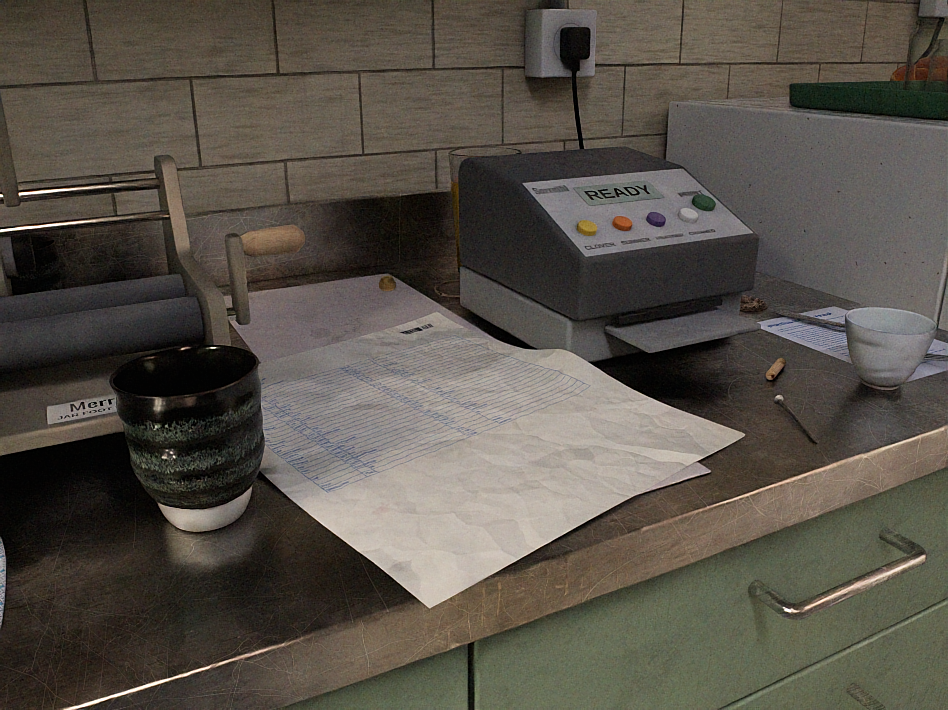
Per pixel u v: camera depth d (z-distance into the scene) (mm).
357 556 462
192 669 378
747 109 1059
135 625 407
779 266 1057
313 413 637
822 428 606
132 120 898
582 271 669
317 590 433
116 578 444
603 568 480
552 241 696
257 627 406
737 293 777
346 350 768
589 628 514
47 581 441
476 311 849
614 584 489
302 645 399
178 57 900
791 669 640
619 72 1165
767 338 792
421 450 577
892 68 1416
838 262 974
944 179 835
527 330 761
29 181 870
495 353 756
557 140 1153
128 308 563
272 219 988
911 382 685
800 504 550
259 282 1002
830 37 1327
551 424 614
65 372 584
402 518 495
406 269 1050
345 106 1002
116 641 395
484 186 787
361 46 988
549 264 707
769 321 839
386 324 839
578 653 516
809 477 545
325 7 955
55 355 540
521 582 453
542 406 645
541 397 661
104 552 467
